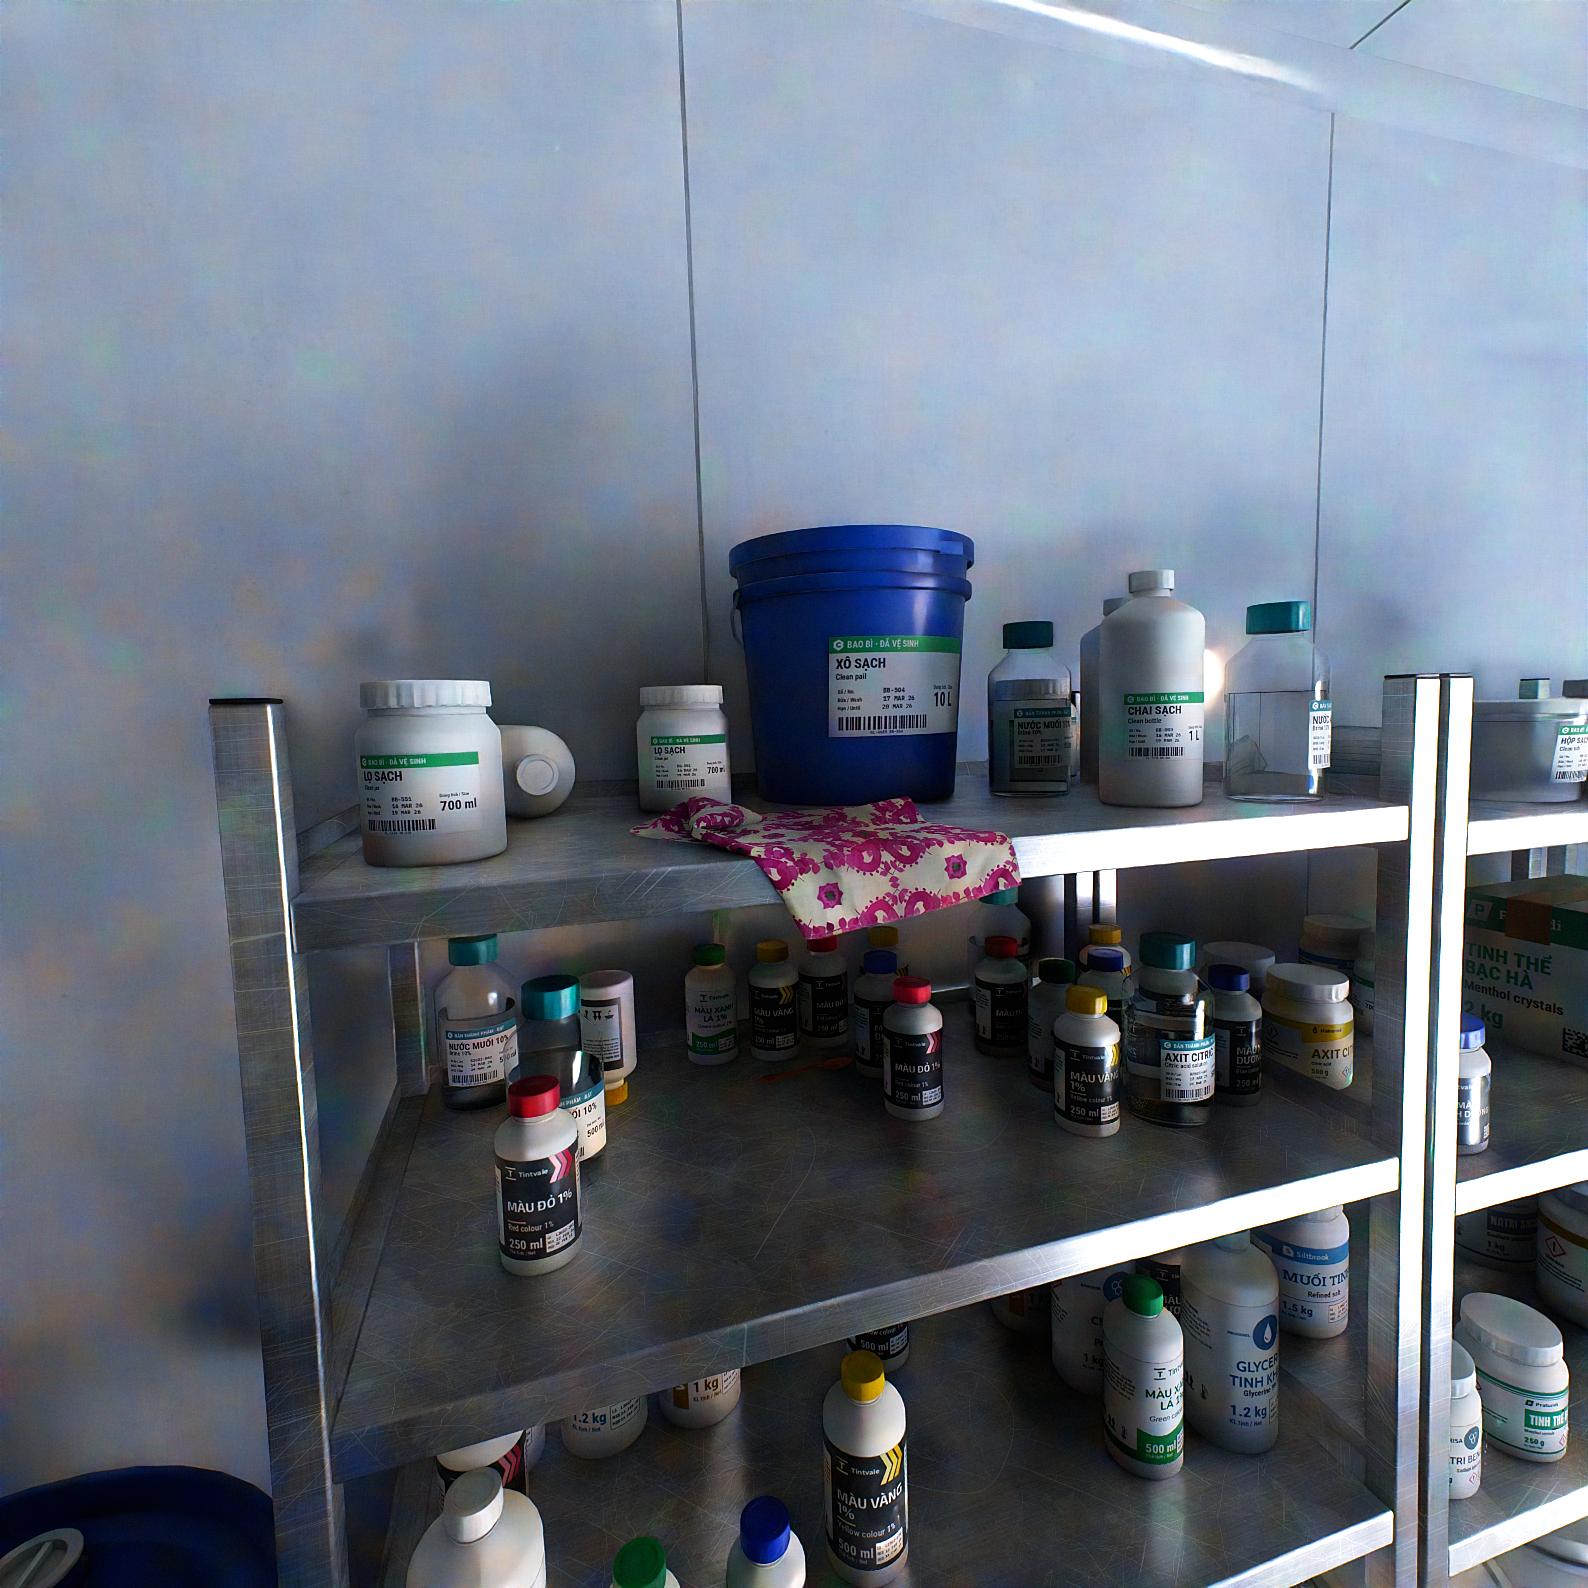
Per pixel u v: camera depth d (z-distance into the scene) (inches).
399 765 21.59
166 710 36.02
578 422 40.28
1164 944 31.91
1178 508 51.37
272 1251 18.86
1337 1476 32.43
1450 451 57.89
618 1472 33.29
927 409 45.79
